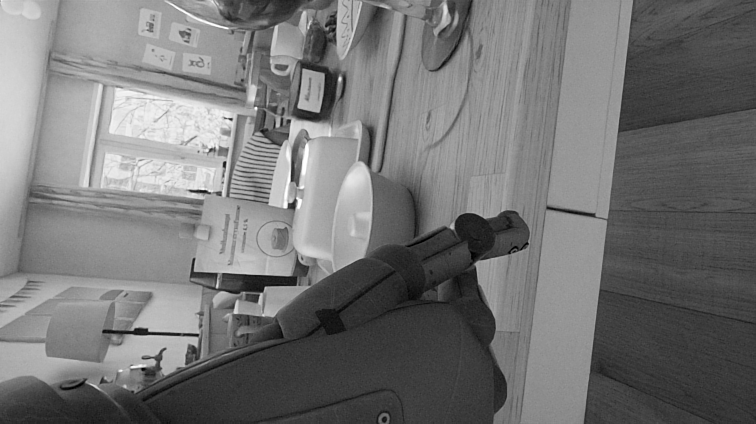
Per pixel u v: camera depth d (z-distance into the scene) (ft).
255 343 0.320
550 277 1.011
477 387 0.350
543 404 1.010
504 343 0.783
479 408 0.351
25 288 12.834
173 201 16.344
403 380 0.314
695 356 2.810
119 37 15.930
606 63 1.047
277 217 2.134
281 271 2.132
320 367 0.298
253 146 4.141
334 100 2.138
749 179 2.660
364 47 1.769
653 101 3.329
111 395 0.250
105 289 13.699
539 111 0.800
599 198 1.057
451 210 0.955
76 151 15.549
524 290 0.795
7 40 12.190
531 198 0.797
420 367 0.322
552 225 1.011
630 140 3.470
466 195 0.906
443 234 0.447
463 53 0.999
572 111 1.017
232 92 16.466
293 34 2.972
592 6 1.031
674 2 3.276
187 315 12.303
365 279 0.363
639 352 3.165
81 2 15.534
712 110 2.917
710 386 2.707
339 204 1.303
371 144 1.523
